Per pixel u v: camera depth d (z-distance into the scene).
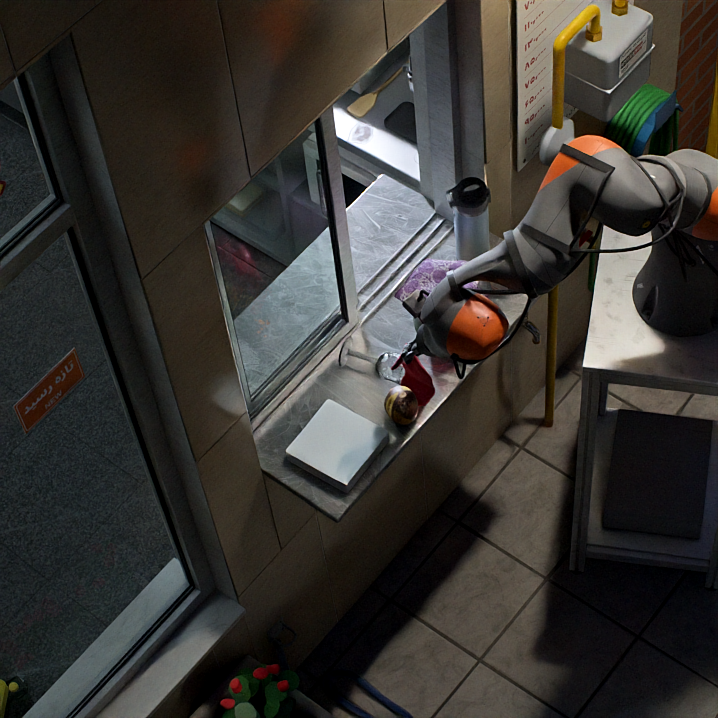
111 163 2.564
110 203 2.661
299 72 2.882
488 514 4.553
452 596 4.407
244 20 2.665
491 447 4.684
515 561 4.457
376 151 4.178
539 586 4.408
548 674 4.246
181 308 2.952
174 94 2.610
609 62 3.595
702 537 4.287
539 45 3.600
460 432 4.419
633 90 3.777
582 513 4.145
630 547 4.286
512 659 4.280
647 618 4.322
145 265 2.787
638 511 4.235
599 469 4.438
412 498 4.372
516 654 4.288
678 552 4.266
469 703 4.213
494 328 3.119
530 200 4.026
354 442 3.529
